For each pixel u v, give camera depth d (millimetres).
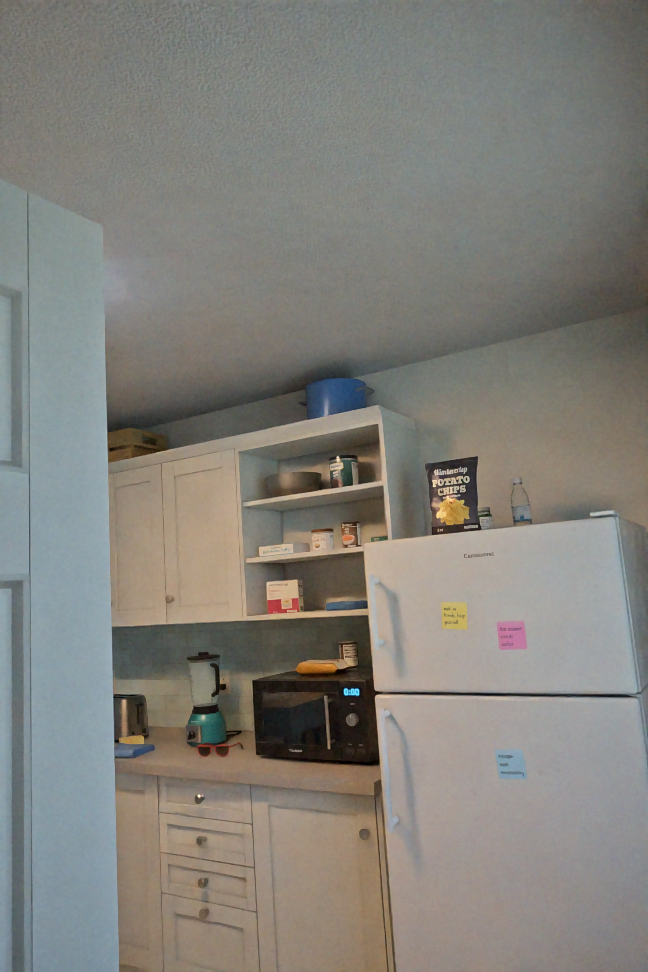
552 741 1849
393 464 2682
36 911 709
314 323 2458
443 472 2391
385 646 2119
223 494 3005
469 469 2360
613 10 1182
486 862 1906
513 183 1676
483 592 1982
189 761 2691
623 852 1739
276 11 1137
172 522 3138
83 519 821
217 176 1568
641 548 2230
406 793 2041
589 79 1342
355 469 2888
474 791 1941
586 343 2615
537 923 1825
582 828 1792
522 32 1216
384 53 1242
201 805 2608
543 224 1880
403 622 2097
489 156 1563
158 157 1487
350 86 1317
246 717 3232
